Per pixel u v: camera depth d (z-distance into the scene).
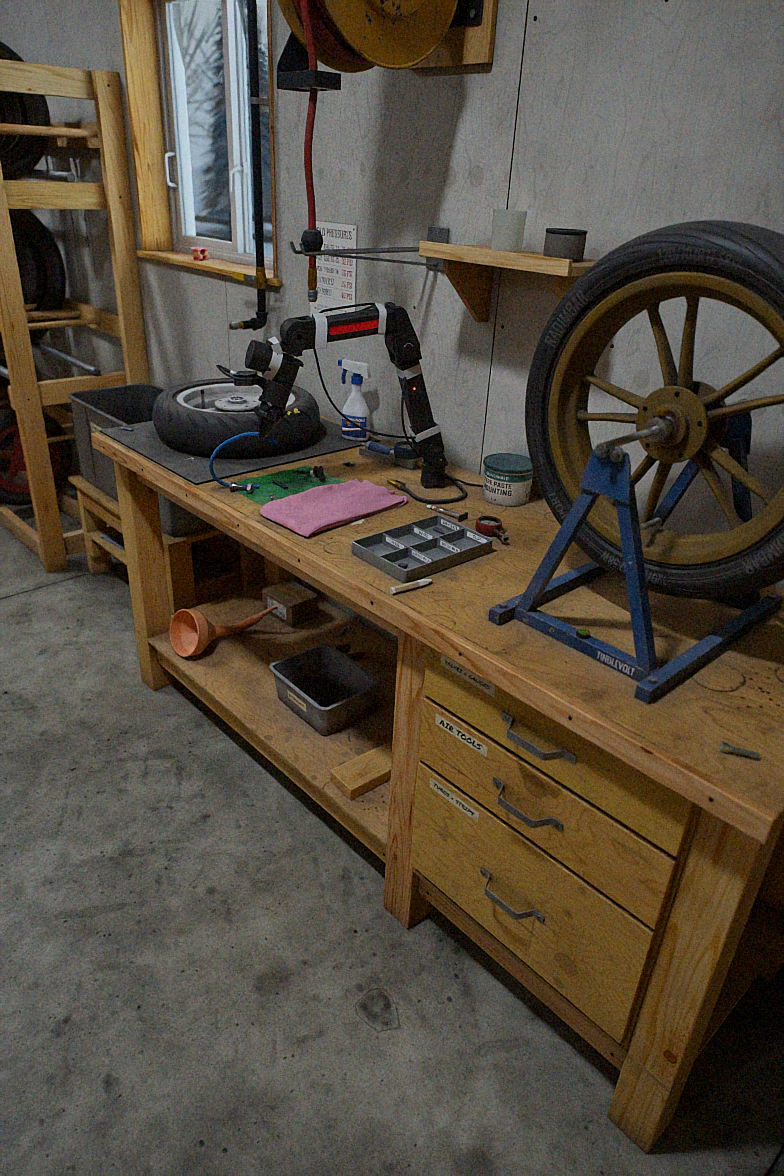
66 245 3.549
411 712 1.582
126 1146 1.418
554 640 1.354
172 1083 1.518
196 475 1.972
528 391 1.416
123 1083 1.514
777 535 1.163
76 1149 1.410
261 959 1.764
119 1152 1.409
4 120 3.187
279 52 2.186
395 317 1.745
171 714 2.530
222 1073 1.539
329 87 1.565
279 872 1.984
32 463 3.122
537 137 1.685
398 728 1.632
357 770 1.967
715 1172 1.423
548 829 1.353
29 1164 1.386
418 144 1.924
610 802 1.229
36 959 1.739
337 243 2.232
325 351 2.418
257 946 1.793
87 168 3.193
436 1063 1.575
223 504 1.828
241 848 2.048
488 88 1.737
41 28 3.138
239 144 2.699
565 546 1.288
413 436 1.888
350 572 1.548
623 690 1.230
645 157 1.528
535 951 1.480
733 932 1.184
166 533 2.725
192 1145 1.424
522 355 1.879
